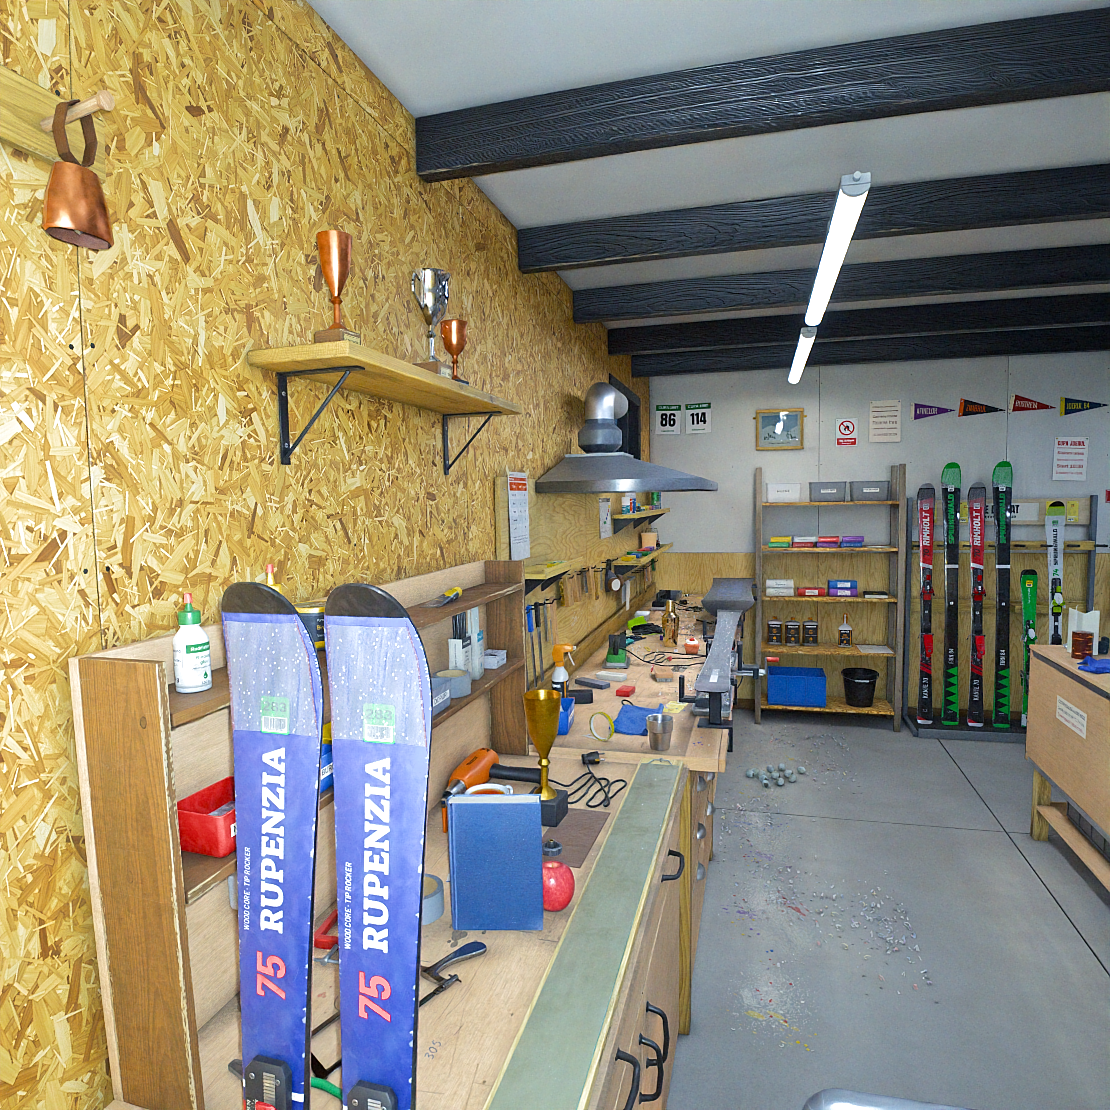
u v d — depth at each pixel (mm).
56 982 846
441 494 1926
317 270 1372
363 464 1542
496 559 2333
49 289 840
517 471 2534
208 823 930
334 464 1435
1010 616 5050
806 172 2096
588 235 2451
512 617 2118
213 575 1113
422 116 1750
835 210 1956
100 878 863
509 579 2111
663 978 1723
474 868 1258
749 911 2865
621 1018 1045
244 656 799
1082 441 4829
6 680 794
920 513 5054
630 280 3146
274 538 1256
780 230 2281
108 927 867
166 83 1005
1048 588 4967
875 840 3424
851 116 1514
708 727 2363
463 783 1833
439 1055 974
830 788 4056
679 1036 2194
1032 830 3381
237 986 1104
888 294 2923
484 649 2132
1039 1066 2005
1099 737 2682
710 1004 2333
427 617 1505
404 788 756
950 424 5052
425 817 751
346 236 1208
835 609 5376
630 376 4789
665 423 5600
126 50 936
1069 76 1369
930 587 4971
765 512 5456
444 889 1407
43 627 838
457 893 1263
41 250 829
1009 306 3489
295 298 1307
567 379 3197
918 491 5043
